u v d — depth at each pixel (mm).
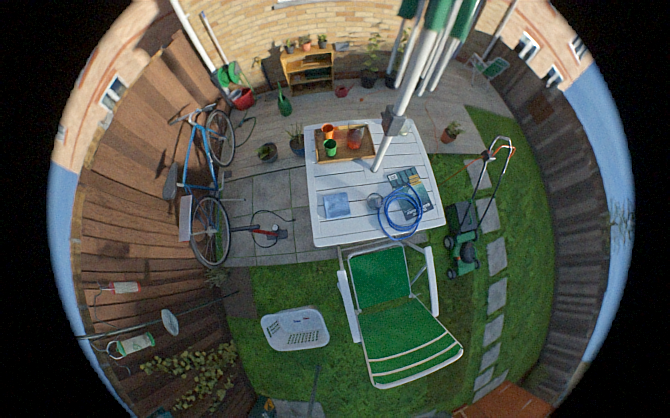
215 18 610
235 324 1368
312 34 1270
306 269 1528
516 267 1473
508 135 1977
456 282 1454
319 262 1544
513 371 941
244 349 1296
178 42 528
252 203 1665
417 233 1602
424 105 1985
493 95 2248
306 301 1459
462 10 91
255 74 1667
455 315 1381
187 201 898
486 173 1765
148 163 695
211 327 1086
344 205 914
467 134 1899
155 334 444
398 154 995
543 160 1658
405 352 629
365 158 967
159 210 824
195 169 1327
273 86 1981
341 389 1199
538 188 1756
